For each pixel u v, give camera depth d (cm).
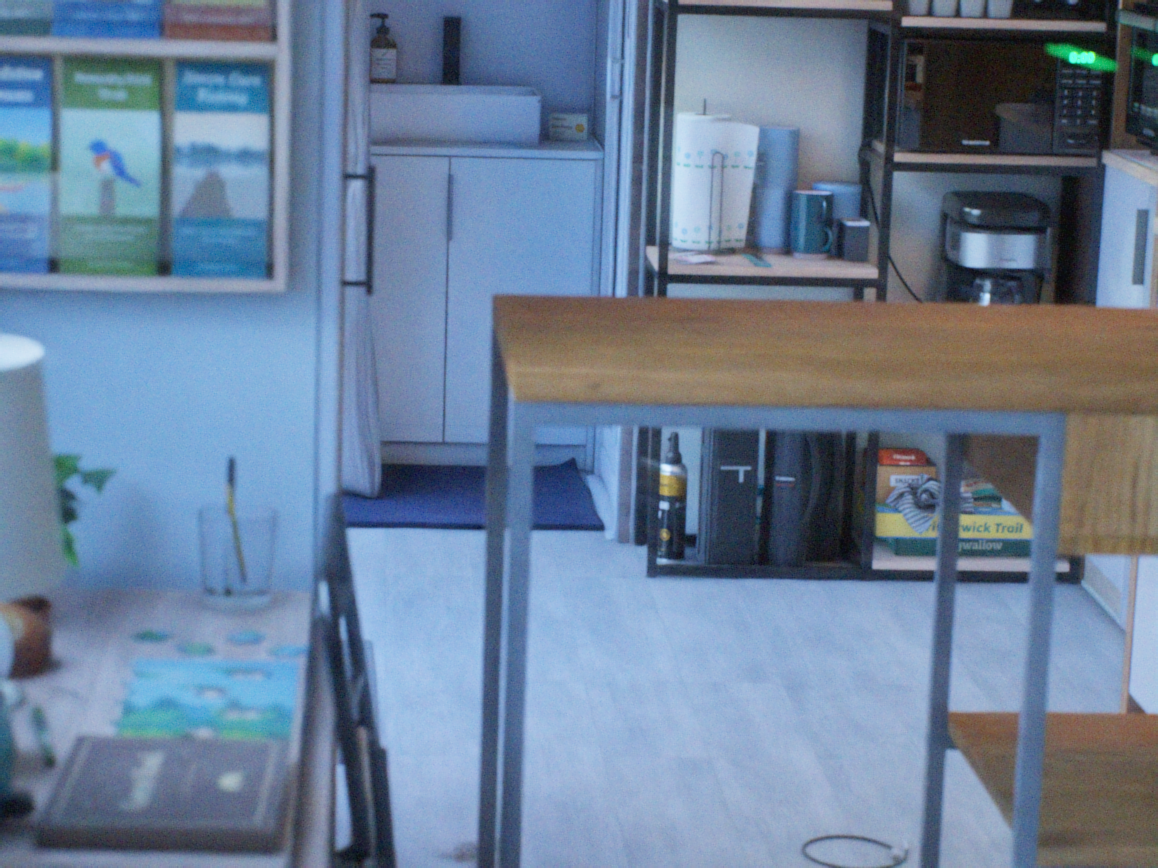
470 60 732.8
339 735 259.7
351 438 666.5
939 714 356.1
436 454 711.9
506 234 699.7
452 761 485.1
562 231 700.5
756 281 599.6
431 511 661.2
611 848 445.6
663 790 473.7
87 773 231.7
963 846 451.6
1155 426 301.0
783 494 614.9
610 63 655.2
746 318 331.5
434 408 707.1
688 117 608.5
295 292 295.9
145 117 289.2
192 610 288.8
